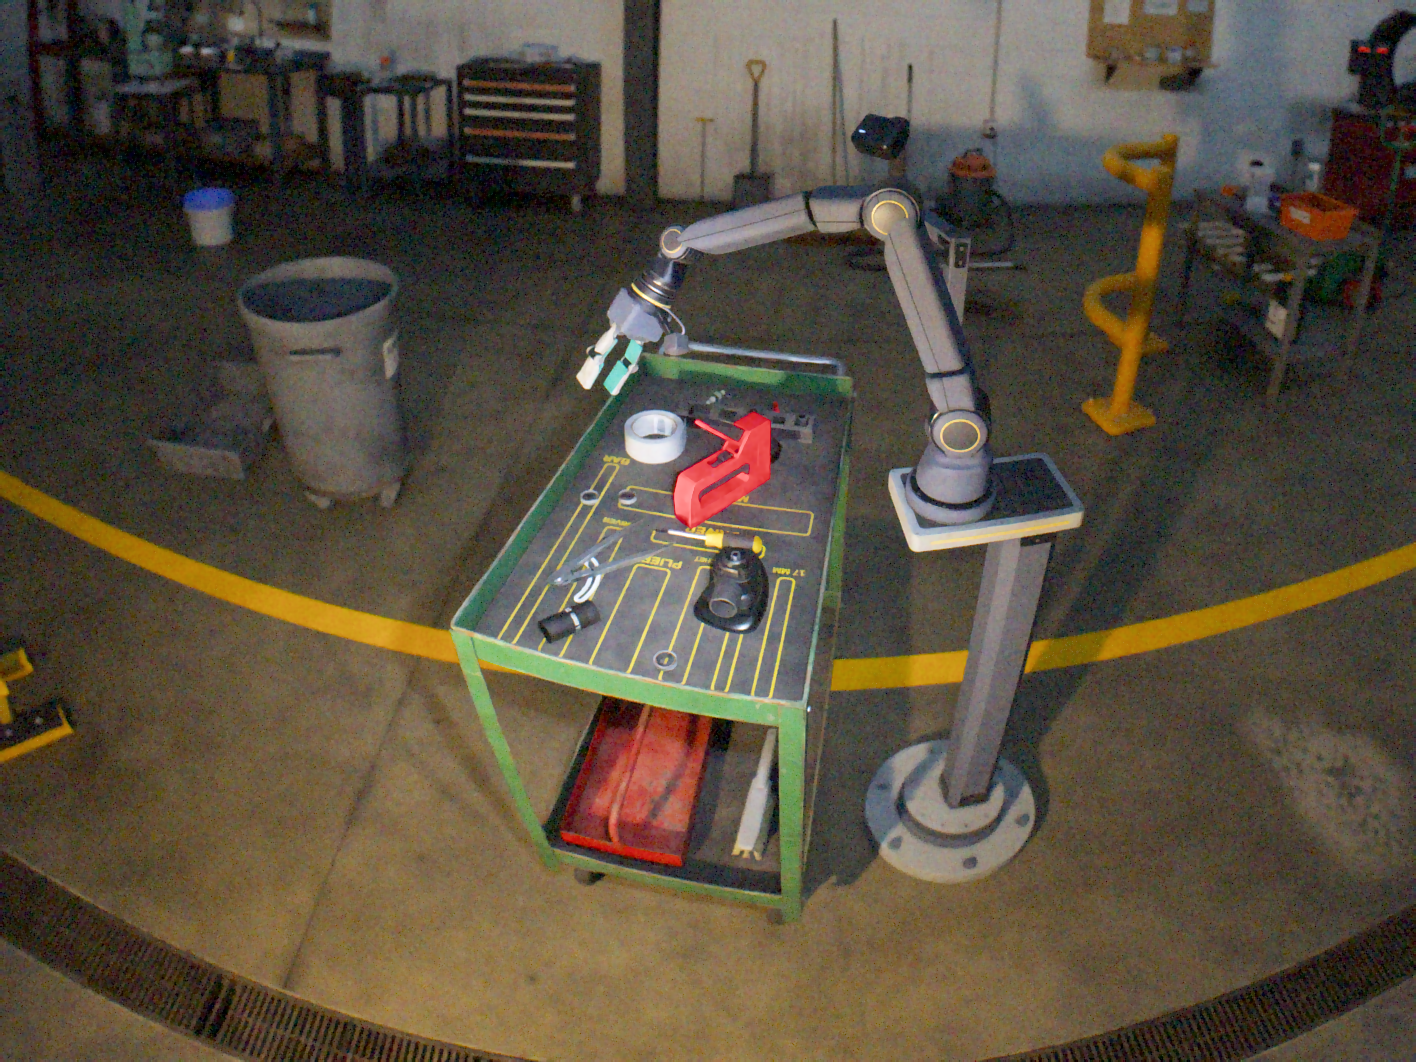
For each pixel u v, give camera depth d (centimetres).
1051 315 369.6
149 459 160.7
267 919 46.1
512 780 72.4
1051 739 126.7
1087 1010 56.1
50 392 166.3
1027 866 92.2
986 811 100.5
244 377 215.0
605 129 518.4
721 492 109.1
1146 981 60.3
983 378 304.8
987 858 92.5
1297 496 211.6
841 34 531.9
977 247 468.1
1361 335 330.6
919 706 138.4
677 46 519.1
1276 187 346.3
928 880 89.8
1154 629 160.2
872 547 197.9
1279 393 282.6
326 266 199.8
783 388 147.5
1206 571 181.2
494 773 102.6
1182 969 61.3
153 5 361.9
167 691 86.1
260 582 133.8
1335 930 60.1
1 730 45.3
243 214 382.0
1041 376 306.8
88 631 88.1
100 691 74.4
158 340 228.0
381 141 498.3
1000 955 71.1
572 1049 43.1
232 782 72.6
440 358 274.8
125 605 103.0
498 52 503.9
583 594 85.1
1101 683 143.1
